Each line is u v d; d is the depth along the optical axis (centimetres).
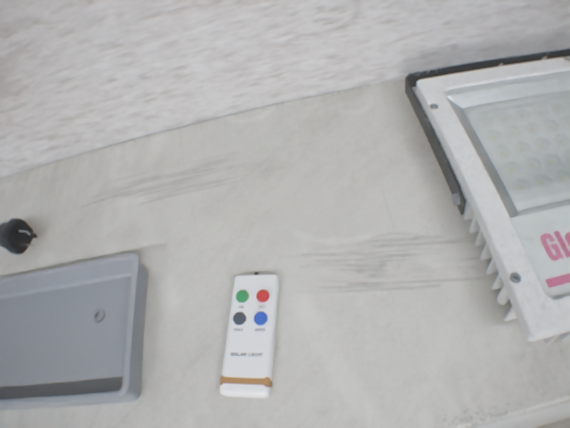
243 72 46.9
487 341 30.1
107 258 37.9
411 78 45.5
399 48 46.3
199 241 40.8
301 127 47.5
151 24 40.4
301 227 39.5
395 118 45.6
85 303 38.6
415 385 29.4
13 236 42.8
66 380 34.1
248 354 32.0
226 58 45.1
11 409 33.2
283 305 35.3
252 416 30.3
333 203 40.5
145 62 44.0
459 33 45.1
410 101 44.8
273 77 47.9
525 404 26.8
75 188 49.2
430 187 39.4
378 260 36.0
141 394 32.7
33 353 36.3
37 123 48.2
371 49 46.1
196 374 33.0
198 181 45.6
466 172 33.9
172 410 31.5
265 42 44.0
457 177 35.4
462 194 34.6
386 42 45.5
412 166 41.3
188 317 36.2
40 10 36.9
